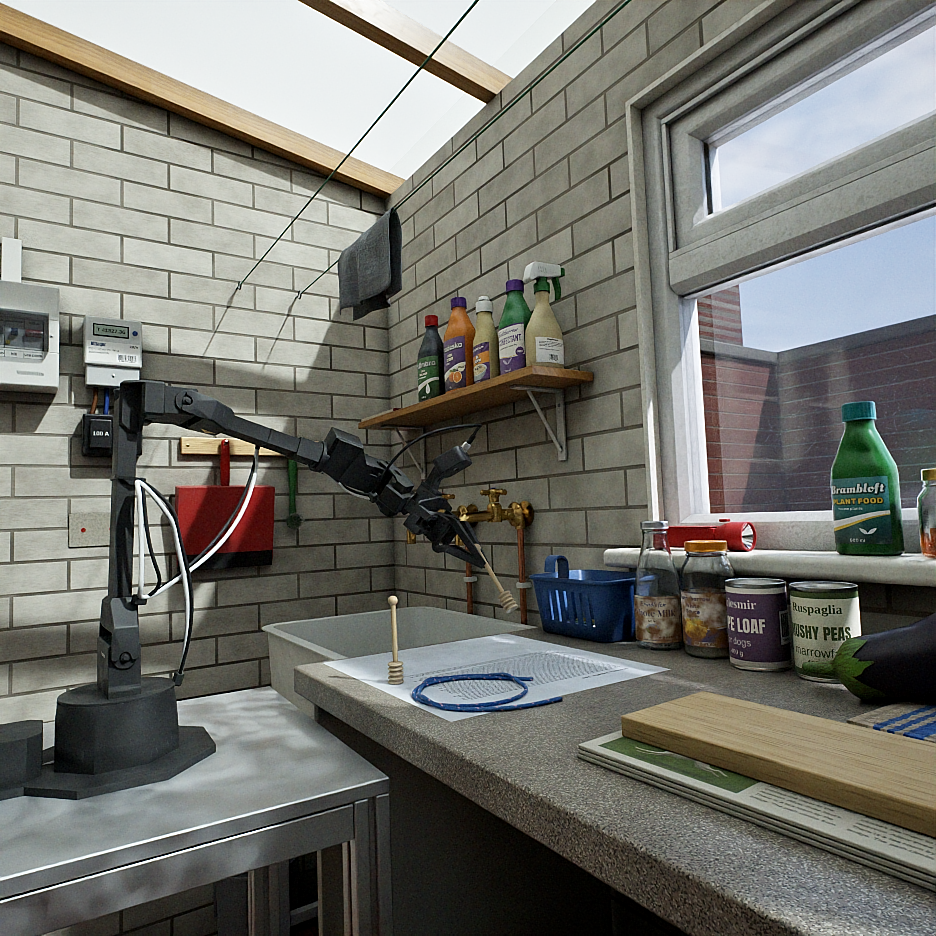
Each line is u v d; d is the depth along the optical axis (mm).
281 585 1856
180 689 1692
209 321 1805
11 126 1587
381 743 719
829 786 435
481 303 1495
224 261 1840
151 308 1727
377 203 2123
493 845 1109
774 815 425
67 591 1574
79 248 1646
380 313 2097
